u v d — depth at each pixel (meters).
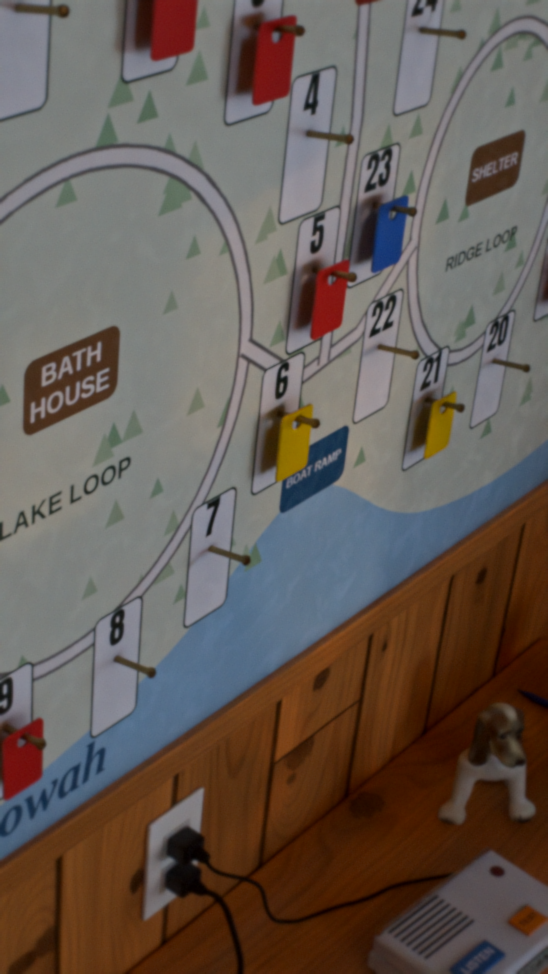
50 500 1.122
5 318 1.016
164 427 1.194
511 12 1.351
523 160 1.468
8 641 1.145
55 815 1.277
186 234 1.126
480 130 1.386
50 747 1.236
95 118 1.009
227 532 1.317
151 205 1.085
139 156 1.056
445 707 1.852
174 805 1.447
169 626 1.303
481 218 1.447
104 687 1.263
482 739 1.659
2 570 1.109
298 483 1.375
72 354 1.081
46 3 0.936
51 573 1.154
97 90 1.000
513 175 1.463
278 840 1.645
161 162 1.075
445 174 1.369
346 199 1.266
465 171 1.393
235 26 1.079
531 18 1.381
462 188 1.400
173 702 1.352
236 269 1.188
